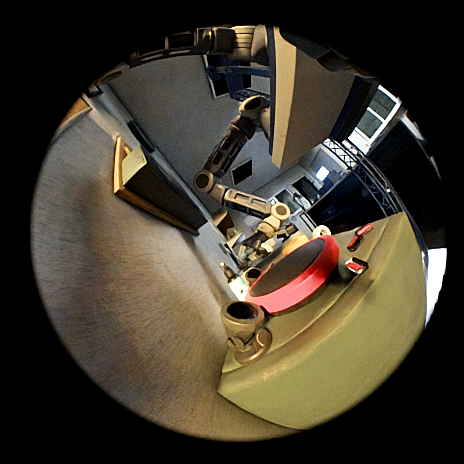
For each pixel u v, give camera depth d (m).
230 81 0.457
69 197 0.054
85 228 0.070
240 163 2.267
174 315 0.127
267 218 0.388
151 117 0.717
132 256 0.126
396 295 0.064
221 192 0.426
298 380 0.061
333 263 0.132
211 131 1.303
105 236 0.096
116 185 0.143
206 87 0.729
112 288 0.074
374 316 0.066
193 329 0.136
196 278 0.259
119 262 0.100
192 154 1.459
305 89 0.118
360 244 0.147
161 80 0.445
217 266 0.486
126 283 0.094
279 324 0.142
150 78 0.369
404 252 0.073
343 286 0.113
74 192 0.062
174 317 0.125
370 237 0.134
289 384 0.061
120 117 0.300
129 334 0.060
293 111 0.166
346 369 0.053
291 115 0.176
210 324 0.177
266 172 3.223
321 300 0.126
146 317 0.089
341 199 1.729
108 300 0.063
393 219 0.100
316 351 0.069
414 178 0.425
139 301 0.096
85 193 0.080
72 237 0.051
